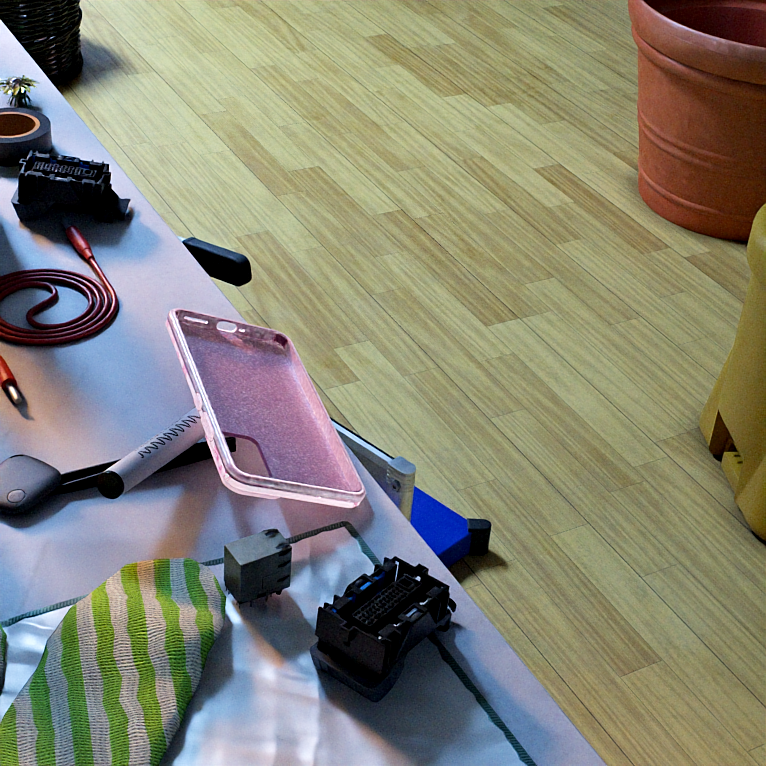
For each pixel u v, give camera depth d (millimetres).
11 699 622
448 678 652
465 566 1865
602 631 1785
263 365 832
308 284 2416
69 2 2968
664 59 2499
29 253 933
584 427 2138
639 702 1692
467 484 2005
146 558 703
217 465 721
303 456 764
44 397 806
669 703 1694
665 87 2545
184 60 3156
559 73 3256
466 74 3211
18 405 798
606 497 2005
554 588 1843
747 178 2561
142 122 2883
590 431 2131
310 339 2278
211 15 3388
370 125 2952
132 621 643
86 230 963
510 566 1871
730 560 1914
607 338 2347
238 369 814
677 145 2585
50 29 3163
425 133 2940
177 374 834
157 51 3186
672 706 1691
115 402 807
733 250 2627
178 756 603
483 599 1816
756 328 1887
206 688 636
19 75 1162
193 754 605
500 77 3212
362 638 624
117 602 654
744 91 2430
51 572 690
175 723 609
